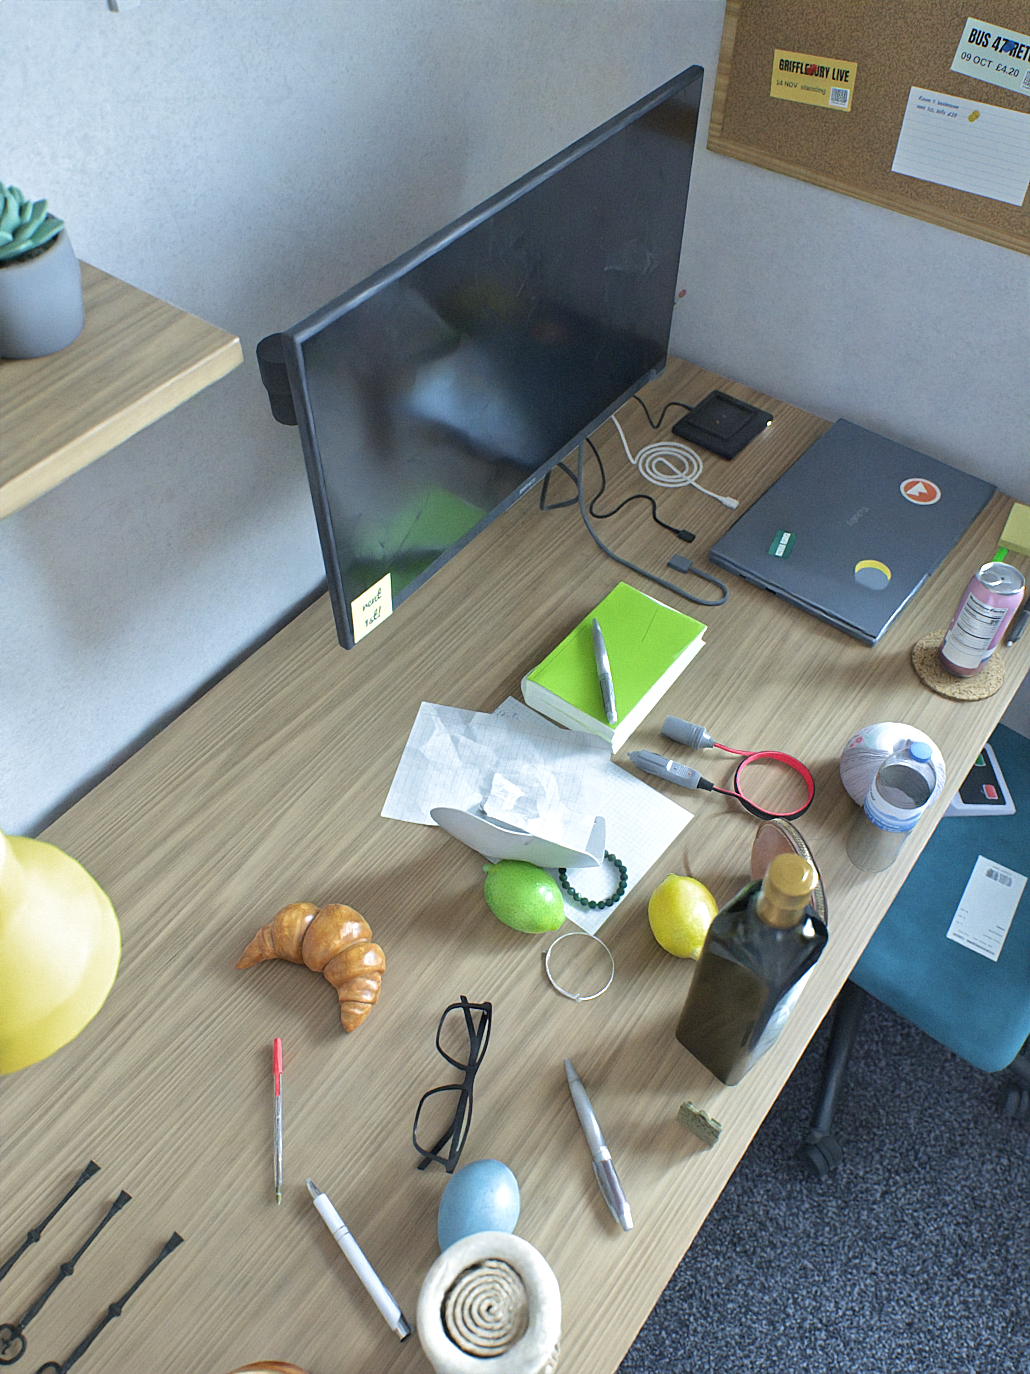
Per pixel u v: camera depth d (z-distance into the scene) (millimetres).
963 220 1222
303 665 1198
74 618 1007
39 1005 610
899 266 1317
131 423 685
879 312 1371
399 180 1080
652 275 1105
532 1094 909
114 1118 896
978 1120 1623
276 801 1088
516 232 874
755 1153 1589
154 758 1120
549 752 1125
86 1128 891
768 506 1328
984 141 1160
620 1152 880
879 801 952
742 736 1140
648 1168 873
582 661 1149
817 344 1454
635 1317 807
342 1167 872
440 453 940
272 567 1213
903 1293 1480
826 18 1179
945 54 1131
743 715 1157
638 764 1100
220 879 1033
